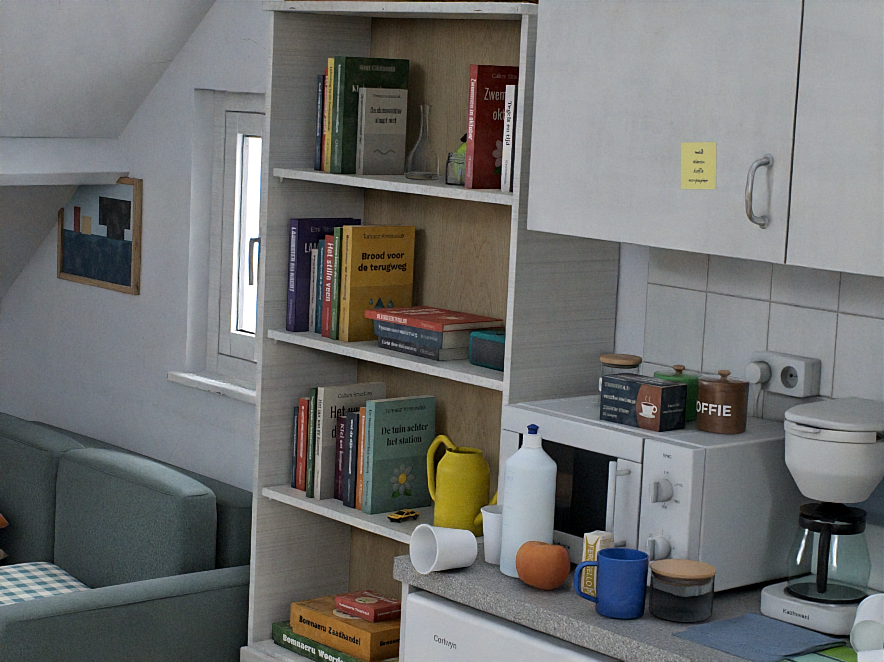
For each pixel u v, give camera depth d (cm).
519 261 359.1
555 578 318.5
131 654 422.5
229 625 438.6
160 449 504.8
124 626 420.6
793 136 301.3
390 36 423.5
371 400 403.3
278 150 416.7
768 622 305.9
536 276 362.3
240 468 477.6
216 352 493.6
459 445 413.2
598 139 332.9
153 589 428.0
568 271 367.6
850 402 317.4
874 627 288.6
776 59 302.8
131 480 458.4
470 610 326.8
